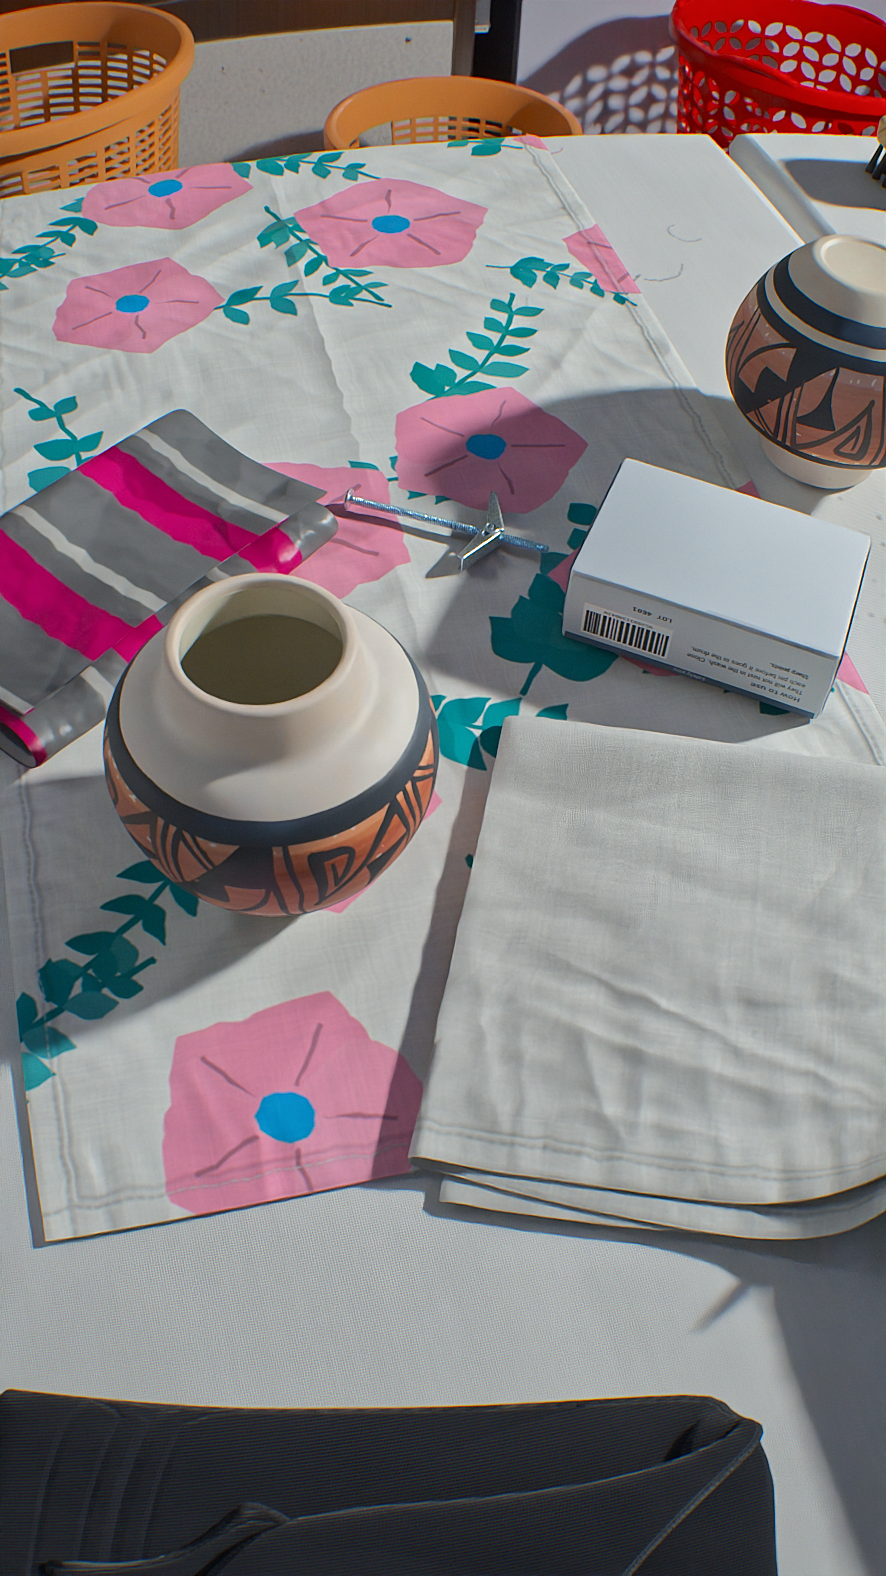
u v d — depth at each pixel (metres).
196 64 1.697
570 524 0.495
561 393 0.542
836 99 1.535
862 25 1.752
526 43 1.901
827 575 0.439
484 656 0.455
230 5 1.634
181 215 0.619
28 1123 0.352
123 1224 0.335
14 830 0.406
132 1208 0.338
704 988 0.379
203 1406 0.307
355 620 0.363
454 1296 0.331
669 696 0.448
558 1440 0.306
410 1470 0.300
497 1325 0.327
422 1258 0.336
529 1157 0.348
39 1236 0.334
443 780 0.424
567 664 0.454
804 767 0.421
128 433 0.517
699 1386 0.318
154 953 0.383
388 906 0.396
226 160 1.839
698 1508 0.291
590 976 0.380
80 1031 0.367
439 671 0.449
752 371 0.478
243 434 0.518
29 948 0.382
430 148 0.667
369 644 0.357
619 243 0.620
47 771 0.419
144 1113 0.354
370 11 1.696
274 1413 0.307
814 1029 0.373
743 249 0.625
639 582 0.433
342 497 0.498
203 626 0.351
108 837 0.406
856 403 0.460
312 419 0.525
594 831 0.410
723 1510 0.290
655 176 0.665
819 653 0.420
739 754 0.422
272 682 0.405
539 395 0.540
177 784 0.332
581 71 1.963
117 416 0.523
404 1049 0.370
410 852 0.408
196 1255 0.334
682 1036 0.370
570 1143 0.350
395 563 0.478
